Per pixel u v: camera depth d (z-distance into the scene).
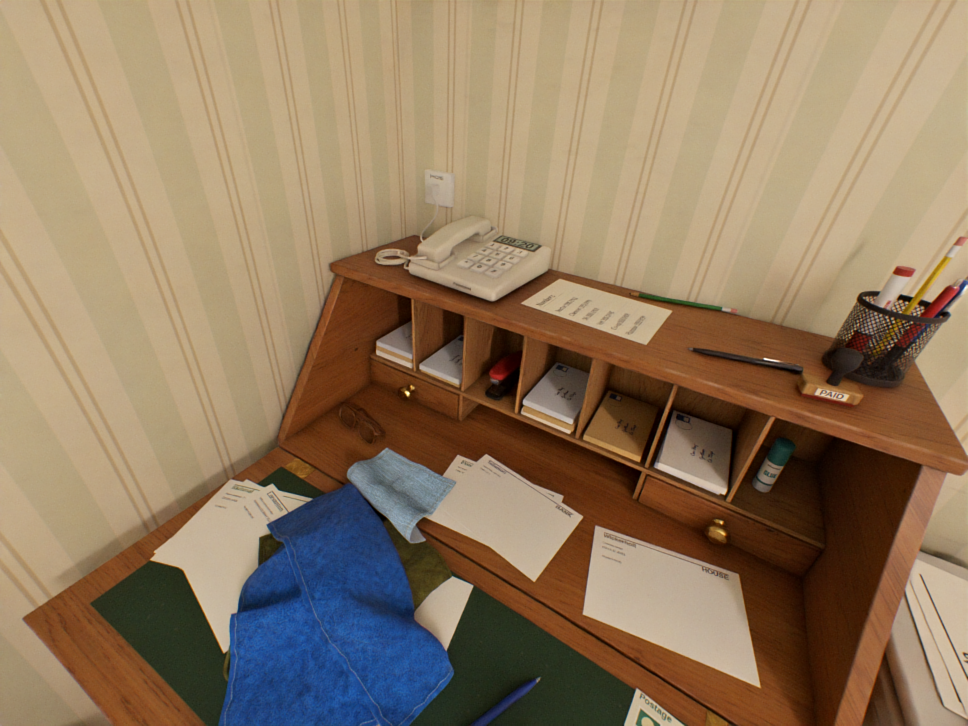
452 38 0.801
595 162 0.764
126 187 0.567
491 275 0.728
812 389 0.529
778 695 0.536
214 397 0.760
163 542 0.652
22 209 0.499
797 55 0.588
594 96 0.723
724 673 0.549
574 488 0.778
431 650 0.511
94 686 0.508
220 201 0.666
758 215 0.679
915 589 0.625
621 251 0.807
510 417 0.934
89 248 0.555
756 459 0.765
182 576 0.610
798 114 0.611
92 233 0.553
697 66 0.642
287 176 0.746
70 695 0.730
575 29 0.698
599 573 0.643
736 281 0.733
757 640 0.585
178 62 0.574
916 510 0.482
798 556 0.651
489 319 0.687
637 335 0.647
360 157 0.867
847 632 0.512
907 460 0.512
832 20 0.562
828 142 0.608
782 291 0.706
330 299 0.839
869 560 0.516
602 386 0.836
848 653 0.498
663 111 0.684
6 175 0.483
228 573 0.611
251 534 0.662
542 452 0.850
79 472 0.626
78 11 0.492
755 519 0.664
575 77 0.726
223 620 0.561
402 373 0.939
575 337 0.632
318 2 0.705
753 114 0.633
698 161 0.688
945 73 0.538
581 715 0.502
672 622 0.593
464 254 0.799
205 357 0.723
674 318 0.708
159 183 0.594
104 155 0.540
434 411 0.936
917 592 0.621
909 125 0.567
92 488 0.647
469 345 0.834
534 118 0.785
